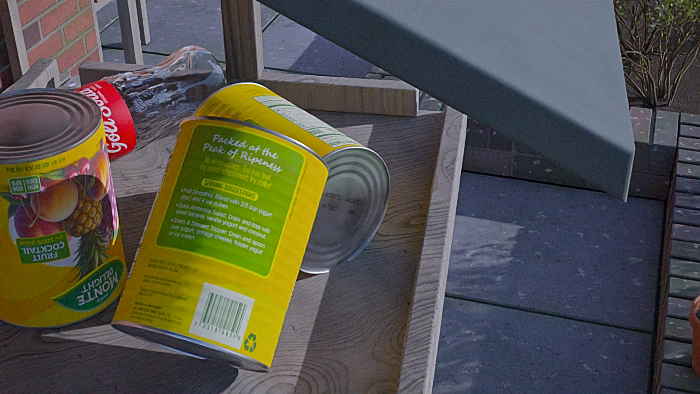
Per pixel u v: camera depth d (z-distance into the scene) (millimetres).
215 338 432
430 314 494
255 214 447
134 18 2734
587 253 2645
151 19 3994
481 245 2679
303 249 474
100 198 506
